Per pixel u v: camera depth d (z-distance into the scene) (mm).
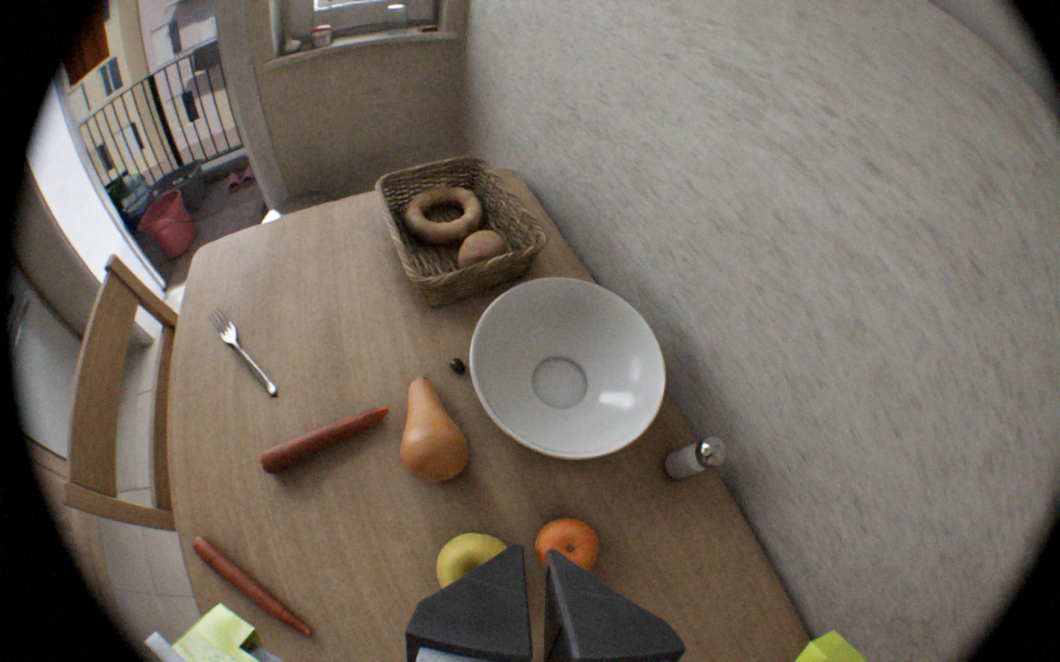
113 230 500
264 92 575
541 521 296
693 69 262
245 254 397
